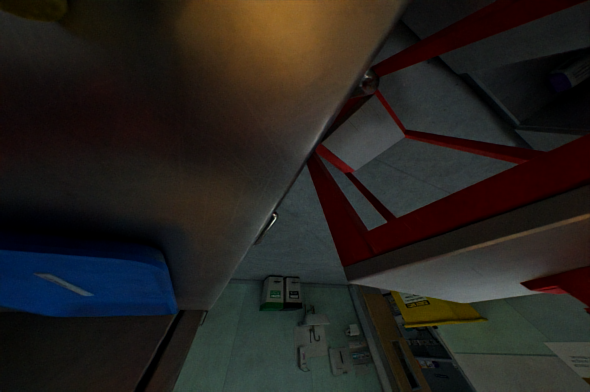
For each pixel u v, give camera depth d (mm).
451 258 90
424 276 119
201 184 64
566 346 1225
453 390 3088
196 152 54
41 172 56
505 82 588
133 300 196
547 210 70
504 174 90
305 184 1080
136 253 84
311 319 2264
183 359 276
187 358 1709
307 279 2916
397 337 2674
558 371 1217
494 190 89
